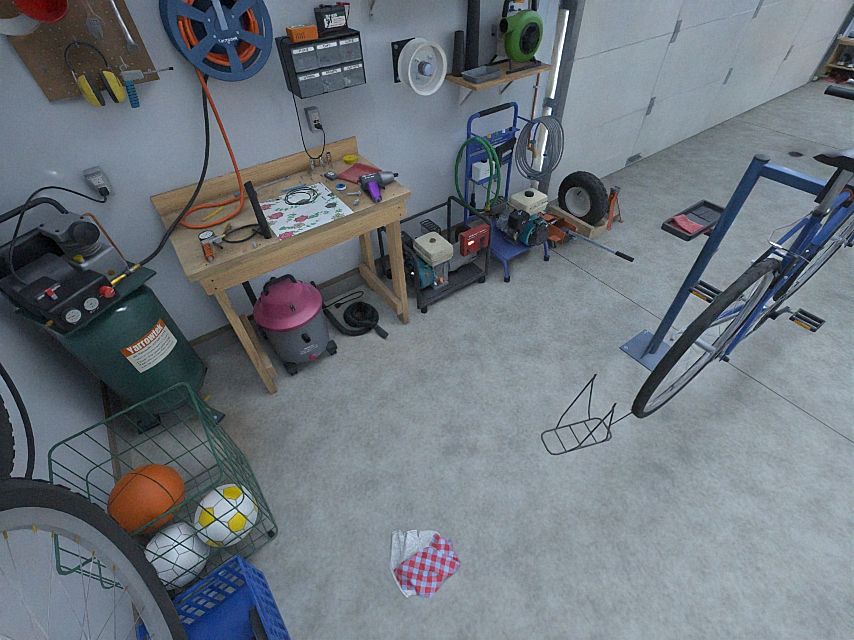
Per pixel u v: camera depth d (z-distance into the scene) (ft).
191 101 5.413
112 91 4.639
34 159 4.860
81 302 4.575
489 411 6.786
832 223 5.060
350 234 5.968
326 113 6.523
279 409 6.962
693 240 9.841
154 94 5.151
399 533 5.434
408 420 6.725
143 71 4.902
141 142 5.360
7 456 3.534
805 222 4.168
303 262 7.934
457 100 7.805
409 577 5.024
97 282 4.700
